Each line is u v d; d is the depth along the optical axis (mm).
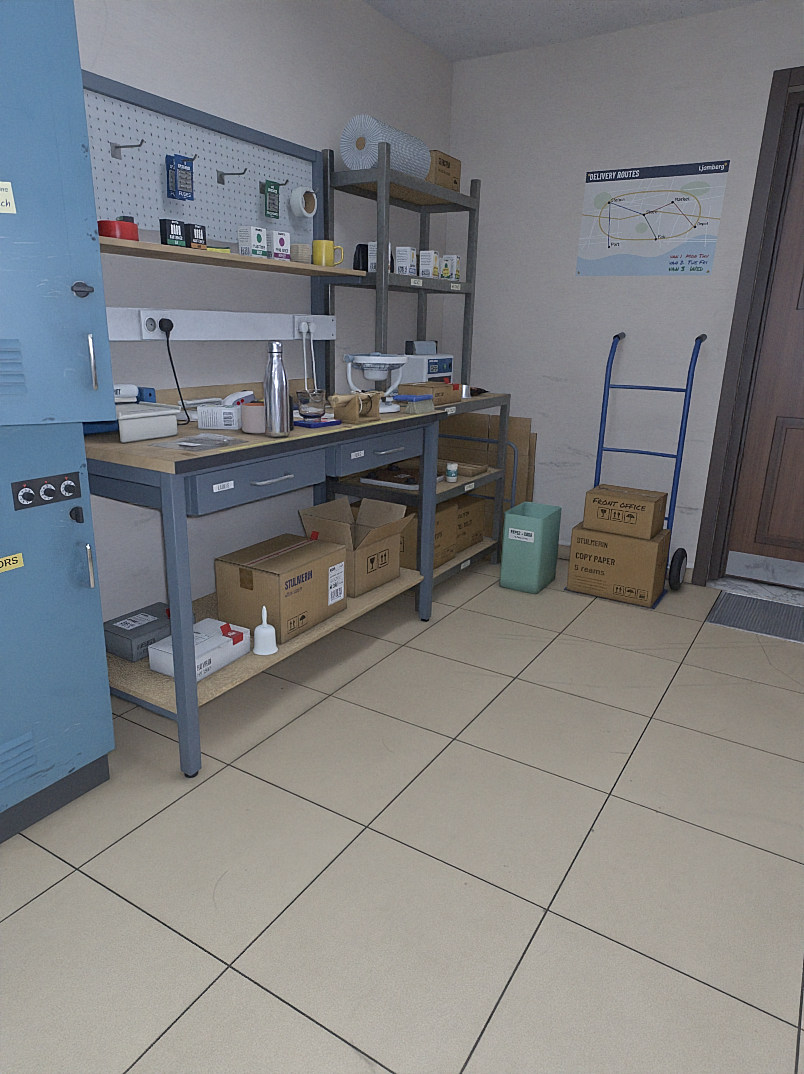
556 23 3041
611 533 3164
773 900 1564
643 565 3107
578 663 2616
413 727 2176
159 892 1539
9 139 1283
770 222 3073
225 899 1523
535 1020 1281
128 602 2383
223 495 1849
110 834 1706
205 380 2502
